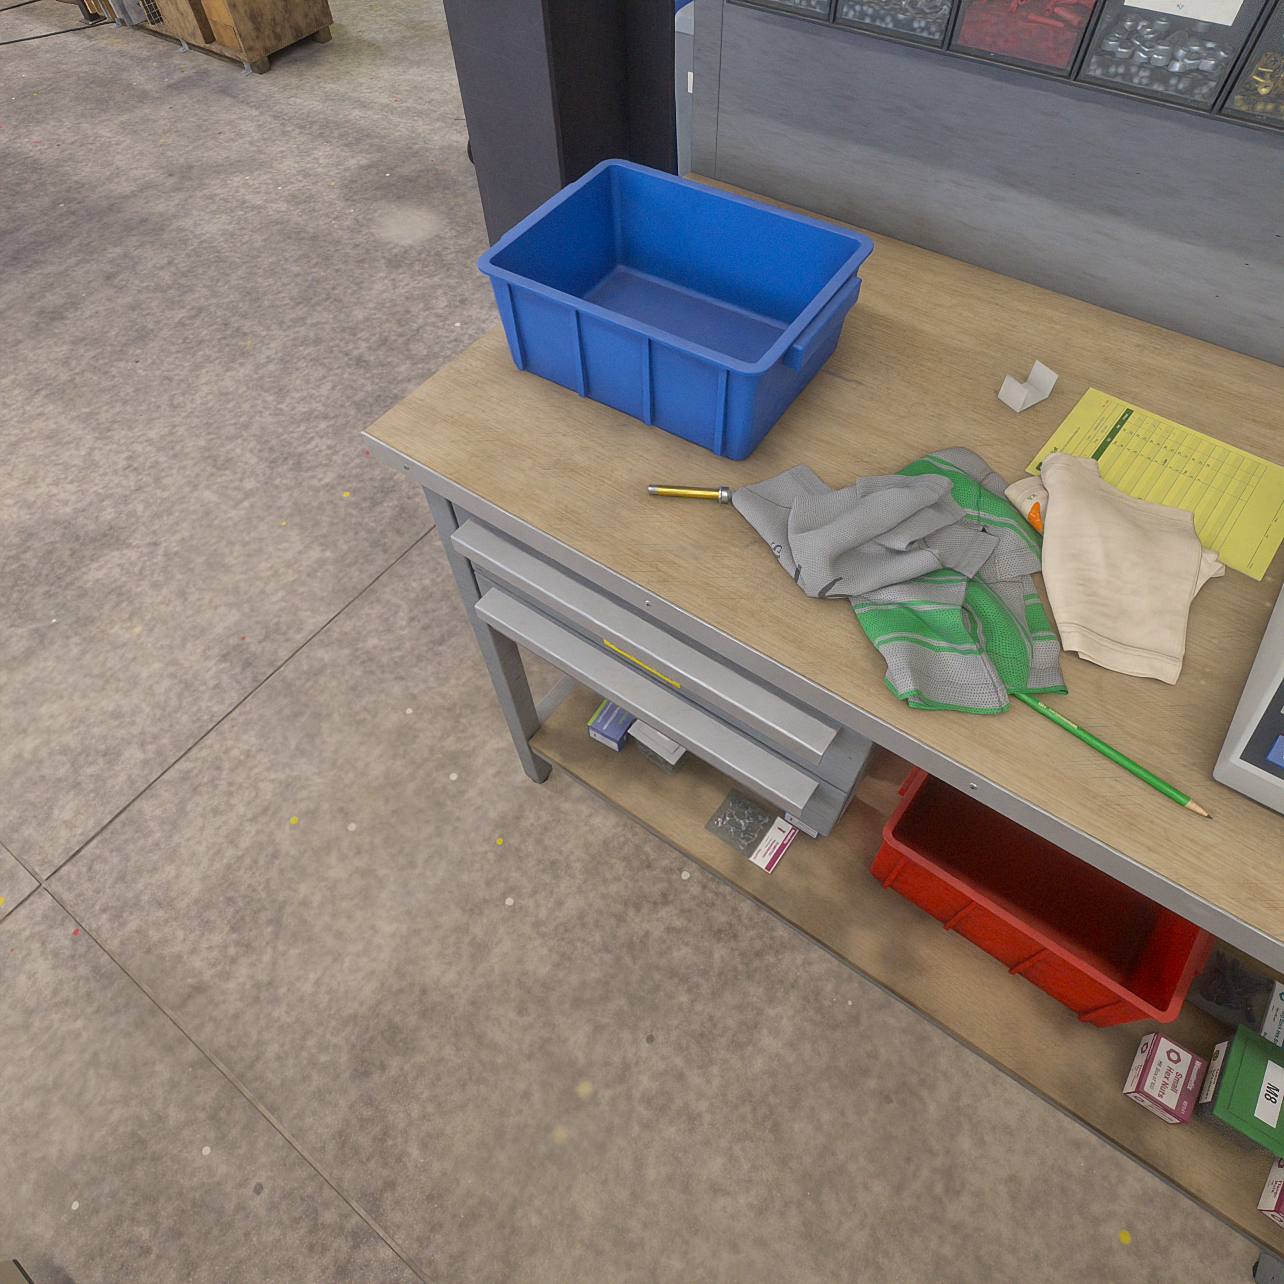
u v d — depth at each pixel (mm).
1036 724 620
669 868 1477
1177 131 748
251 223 2720
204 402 2229
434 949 1414
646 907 1440
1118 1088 1090
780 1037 1319
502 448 805
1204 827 572
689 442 800
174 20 3373
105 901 1481
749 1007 1345
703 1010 1345
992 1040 1127
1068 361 846
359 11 3660
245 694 1711
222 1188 1233
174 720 1683
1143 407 804
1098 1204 1184
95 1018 1372
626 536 737
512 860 1495
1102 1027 1131
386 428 827
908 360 856
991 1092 1266
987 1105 1257
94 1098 1306
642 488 769
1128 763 592
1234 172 745
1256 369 829
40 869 1518
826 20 774
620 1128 1257
